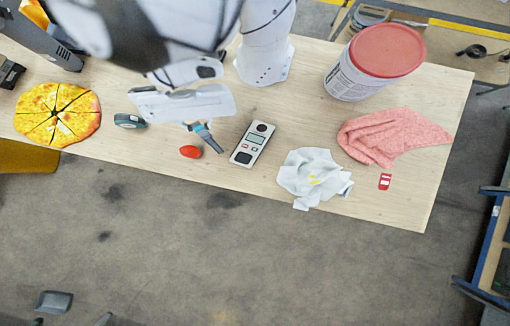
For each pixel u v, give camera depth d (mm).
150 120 358
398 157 528
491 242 1240
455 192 1412
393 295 1356
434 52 1338
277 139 531
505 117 1456
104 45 134
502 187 1290
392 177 523
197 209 1402
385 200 519
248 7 306
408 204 518
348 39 1338
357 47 405
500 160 1430
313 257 1376
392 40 406
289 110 538
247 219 1397
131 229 1391
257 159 527
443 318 1345
